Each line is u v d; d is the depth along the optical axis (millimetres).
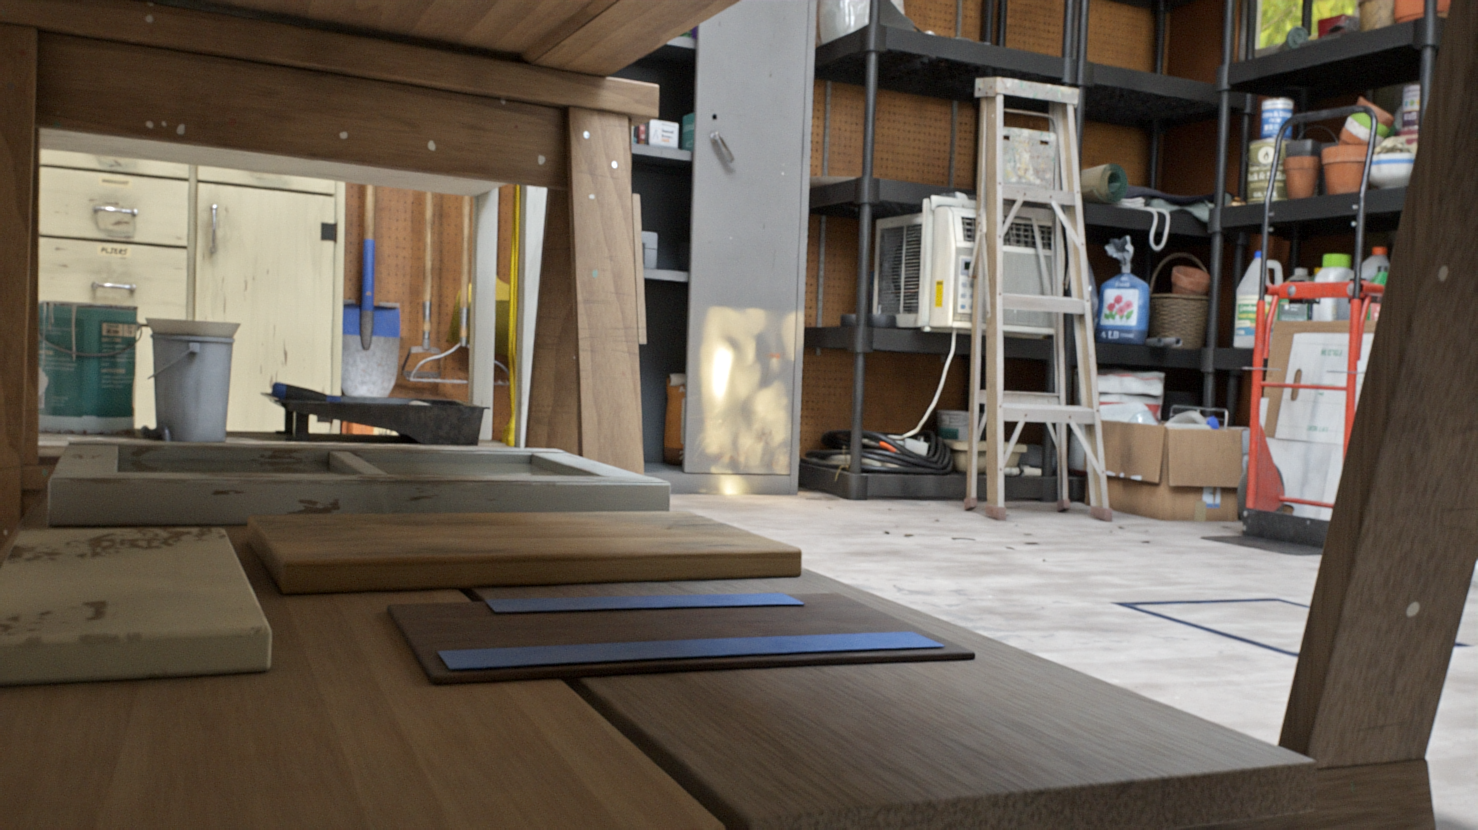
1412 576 636
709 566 940
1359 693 644
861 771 518
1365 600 628
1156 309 5262
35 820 425
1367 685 645
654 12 1452
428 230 4366
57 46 1532
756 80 4497
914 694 646
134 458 1354
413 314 4481
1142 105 5492
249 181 3759
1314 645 637
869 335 4552
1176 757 567
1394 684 652
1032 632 2403
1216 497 4575
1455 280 595
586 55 1681
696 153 4415
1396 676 651
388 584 836
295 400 2369
